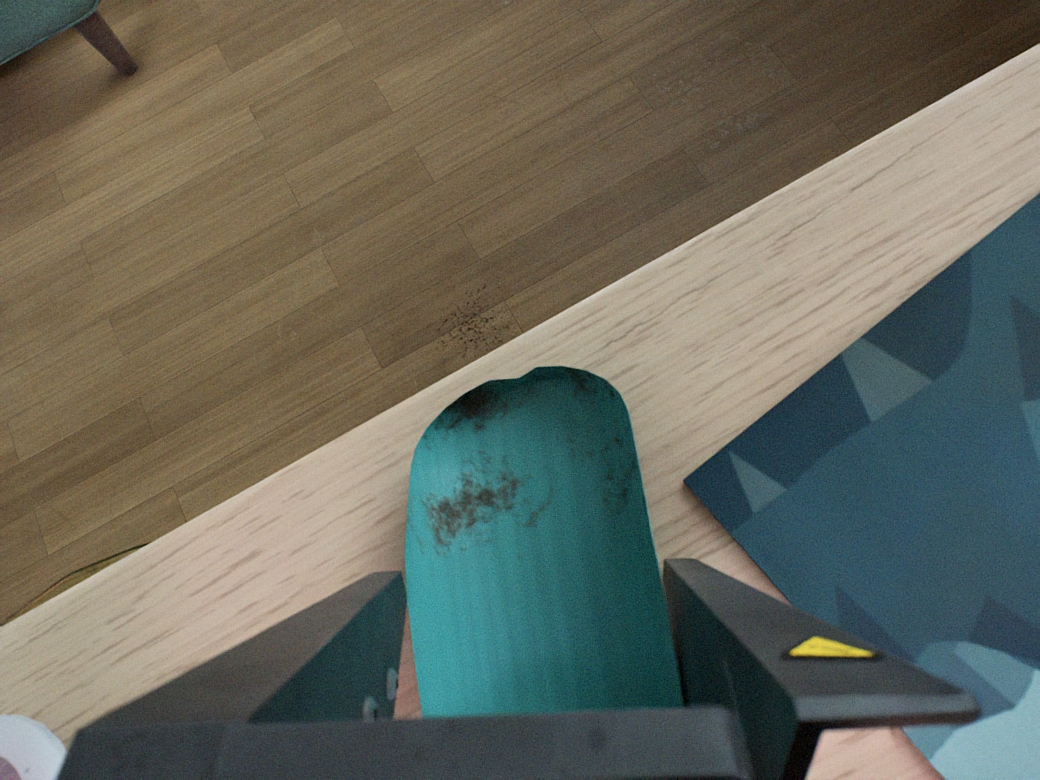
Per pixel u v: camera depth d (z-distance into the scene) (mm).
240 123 1217
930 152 224
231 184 1185
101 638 218
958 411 200
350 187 1152
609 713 82
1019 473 194
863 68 1086
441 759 80
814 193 226
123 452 1078
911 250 216
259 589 215
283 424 1055
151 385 1103
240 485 1038
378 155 1162
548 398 213
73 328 1150
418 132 1163
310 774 79
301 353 1083
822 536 196
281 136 1198
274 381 1077
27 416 1118
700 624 140
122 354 1125
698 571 164
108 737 88
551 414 211
